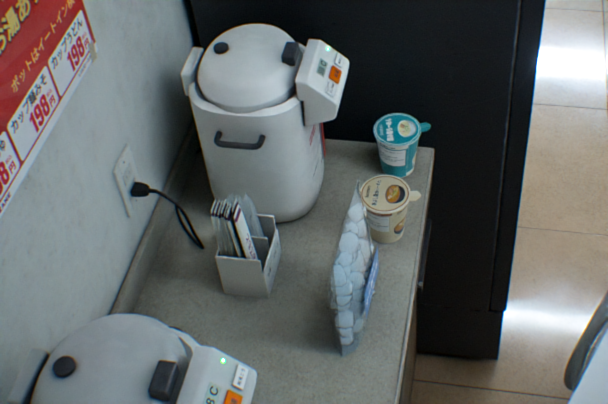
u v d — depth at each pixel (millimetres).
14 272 1242
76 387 1076
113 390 1070
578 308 2662
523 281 2741
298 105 1583
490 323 2396
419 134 1782
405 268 1682
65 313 1407
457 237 2167
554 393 2469
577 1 3741
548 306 2672
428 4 1696
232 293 1658
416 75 1826
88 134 1434
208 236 1762
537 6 1662
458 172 2006
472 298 2331
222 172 1687
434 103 1872
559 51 3515
